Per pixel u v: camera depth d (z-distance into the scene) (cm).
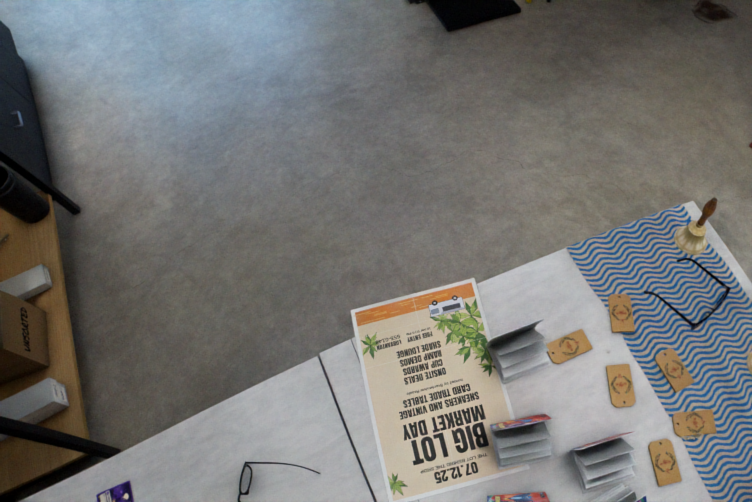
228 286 209.6
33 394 168.0
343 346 105.8
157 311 205.6
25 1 266.1
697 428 101.8
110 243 216.2
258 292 208.9
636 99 248.3
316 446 99.4
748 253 220.9
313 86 247.5
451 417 101.8
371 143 234.5
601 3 275.0
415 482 97.9
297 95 245.4
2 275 192.3
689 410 103.4
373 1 271.5
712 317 109.4
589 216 223.5
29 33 258.7
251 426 100.2
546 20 267.6
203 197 224.4
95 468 96.3
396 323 107.6
